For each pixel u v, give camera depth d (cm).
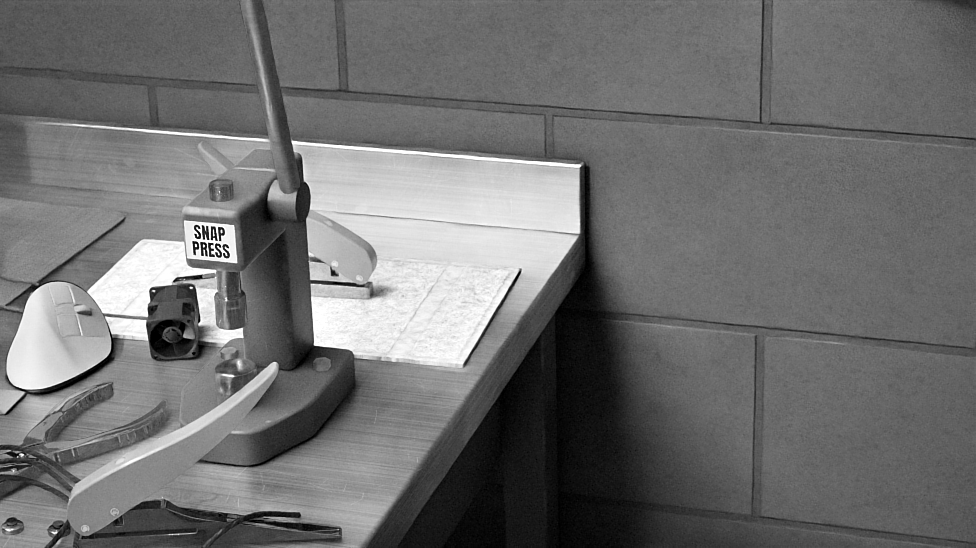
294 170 164.5
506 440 210.2
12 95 222.6
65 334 182.3
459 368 182.2
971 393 204.2
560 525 223.0
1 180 225.0
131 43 216.2
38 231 211.8
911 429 207.4
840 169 199.6
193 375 182.3
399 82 209.3
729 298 207.8
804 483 213.0
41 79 220.8
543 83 204.9
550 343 207.5
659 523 219.5
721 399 212.1
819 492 212.9
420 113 209.9
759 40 197.2
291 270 172.7
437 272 199.6
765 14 196.1
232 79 214.4
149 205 218.1
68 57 218.9
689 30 198.7
